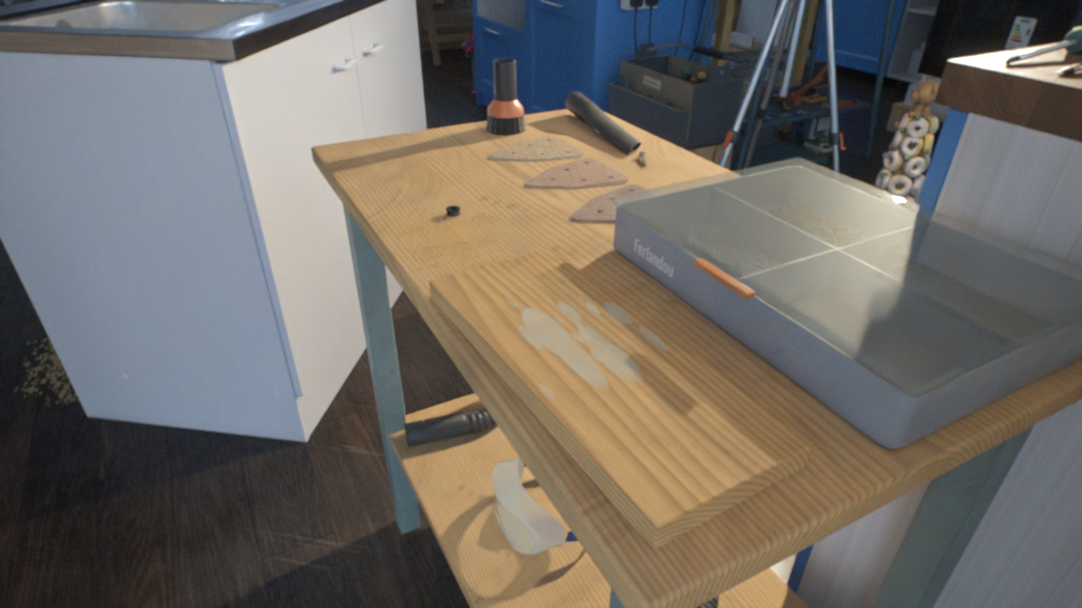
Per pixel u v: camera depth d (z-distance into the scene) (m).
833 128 2.021
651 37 2.710
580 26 2.681
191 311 1.322
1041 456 0.608
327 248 1.462
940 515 0.610
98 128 1.129
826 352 0.434
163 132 1.115
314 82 1.339
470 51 3.895
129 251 1.263
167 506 1.325
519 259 0.588
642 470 0.375
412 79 1.911
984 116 0.578
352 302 1.624
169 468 1.412
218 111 1.079
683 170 0.827
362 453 1.452
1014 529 0.649
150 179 1.169
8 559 1.219
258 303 1.285
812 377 0.451
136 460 1.431
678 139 2.356
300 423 1.450
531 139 0.926
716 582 0.343
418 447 1.103
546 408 0.420
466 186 0.779
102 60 1.061
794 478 0.395
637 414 0.415
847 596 0.880
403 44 1.815
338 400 1.602
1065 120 0.525
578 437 0.397
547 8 2.855
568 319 0.506
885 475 0.397
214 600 1.151
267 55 1.163
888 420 0.404
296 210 1.312
